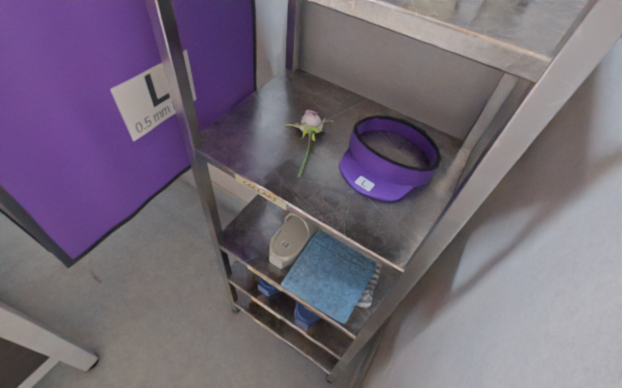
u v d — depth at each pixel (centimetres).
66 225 47.2
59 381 99.5
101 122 44.6
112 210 53.3
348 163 53.6
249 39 63.5
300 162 53.7
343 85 71.8
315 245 77.0
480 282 42.1
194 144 53.3
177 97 46.3
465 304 43.3
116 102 45.3
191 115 49.5
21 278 117.7
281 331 104.7
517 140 24.0
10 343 84.6
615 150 27.2
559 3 26.1
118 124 47.2
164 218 138.6
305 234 78.6
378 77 65.9
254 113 60.6
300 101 64.1
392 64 62.5
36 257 123.0
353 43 64.1
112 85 43.6
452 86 58.8
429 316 59.0
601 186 26.4
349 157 54.6
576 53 19.1
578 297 22.0
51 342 82.0
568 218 28.7
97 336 107.9
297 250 74.5
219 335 111.5
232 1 55.1
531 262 31.1
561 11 25.0
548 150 43.0
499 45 21.0
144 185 57.2
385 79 65.3
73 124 41.3
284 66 77.6
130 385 100.2
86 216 49.7
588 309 20.5
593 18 17.8
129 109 47.5
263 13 71.2
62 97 38.7
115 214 54.2
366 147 50.6
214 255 130.0
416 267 40.6
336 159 54.9
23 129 36.9
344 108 63.9
